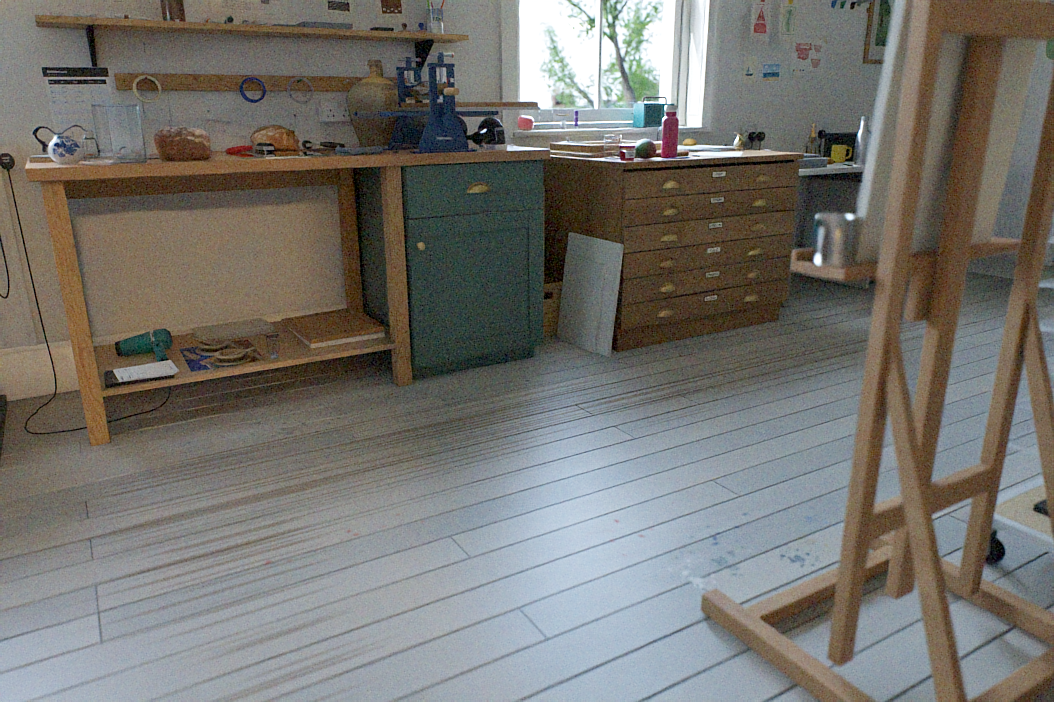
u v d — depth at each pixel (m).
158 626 1.666
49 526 2.070
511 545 1.961
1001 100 1.389
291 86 3.197
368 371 3.272
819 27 4.658
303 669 1.533
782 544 1.959
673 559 1.896
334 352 2.928
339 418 2.776
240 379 3.185
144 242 3.083
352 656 1.568
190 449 2.531
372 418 2.774
